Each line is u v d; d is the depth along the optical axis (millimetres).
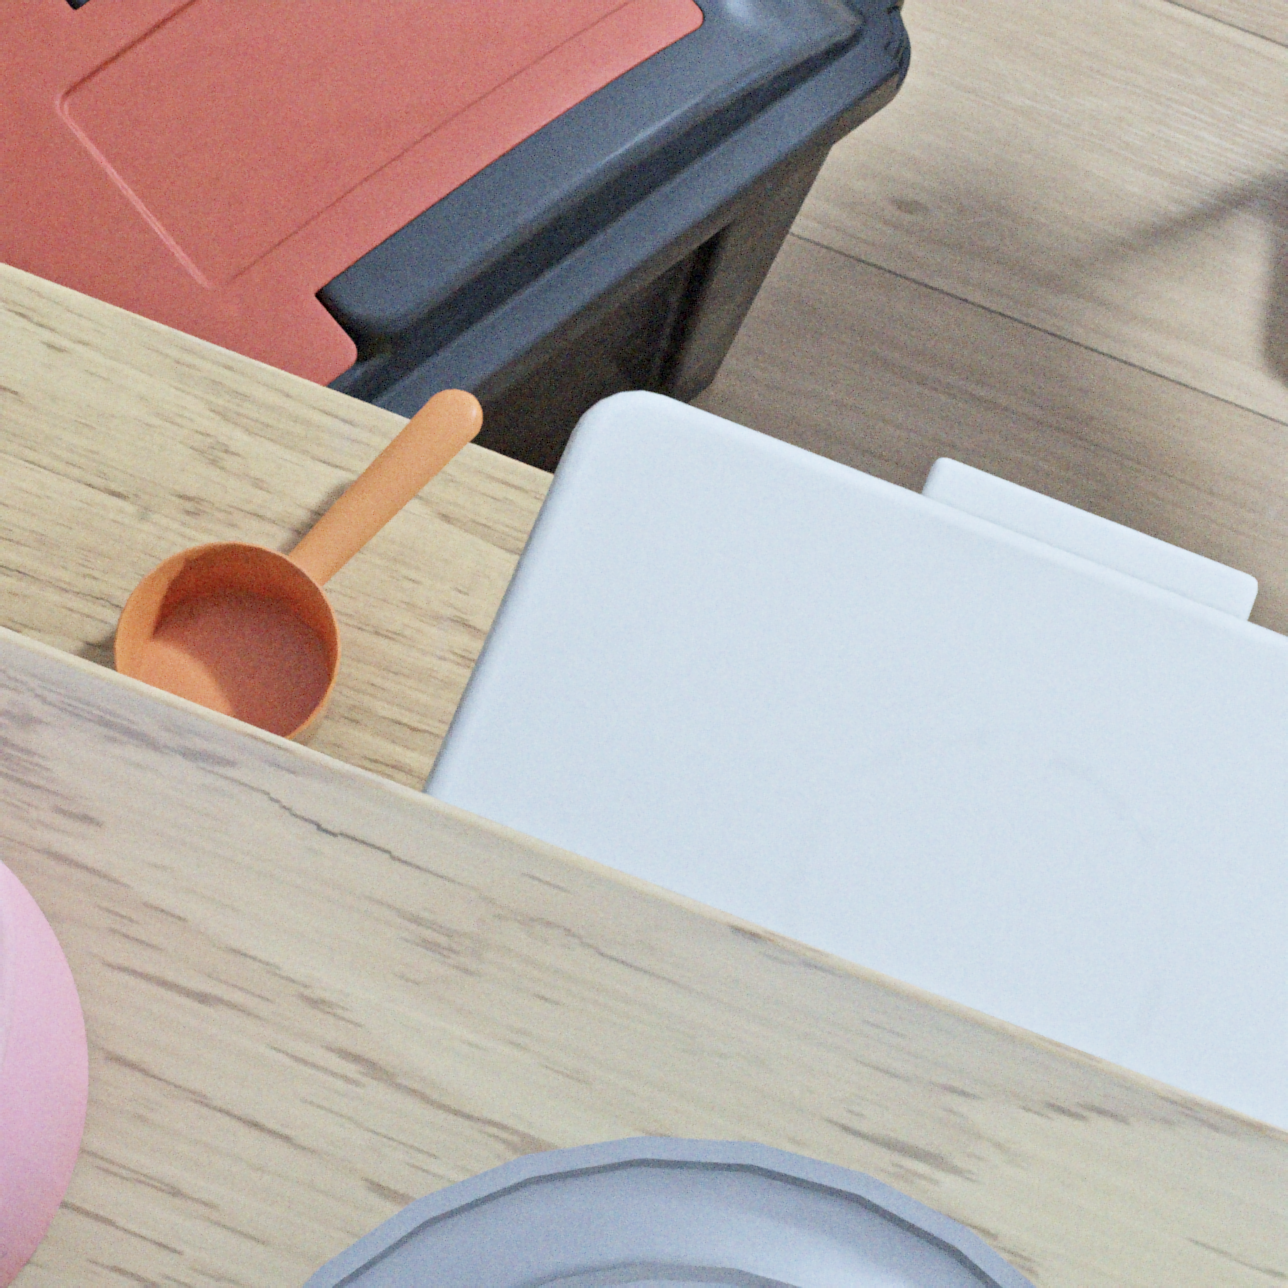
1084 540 773
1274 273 1960
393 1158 400
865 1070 406
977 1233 401
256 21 1425
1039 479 1919
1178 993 739
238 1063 402
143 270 1391
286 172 1407
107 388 1064
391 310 1387
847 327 1937
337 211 1397
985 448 1922
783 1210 287
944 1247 285
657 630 754
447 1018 405
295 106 1415
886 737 751
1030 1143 404
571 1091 403
